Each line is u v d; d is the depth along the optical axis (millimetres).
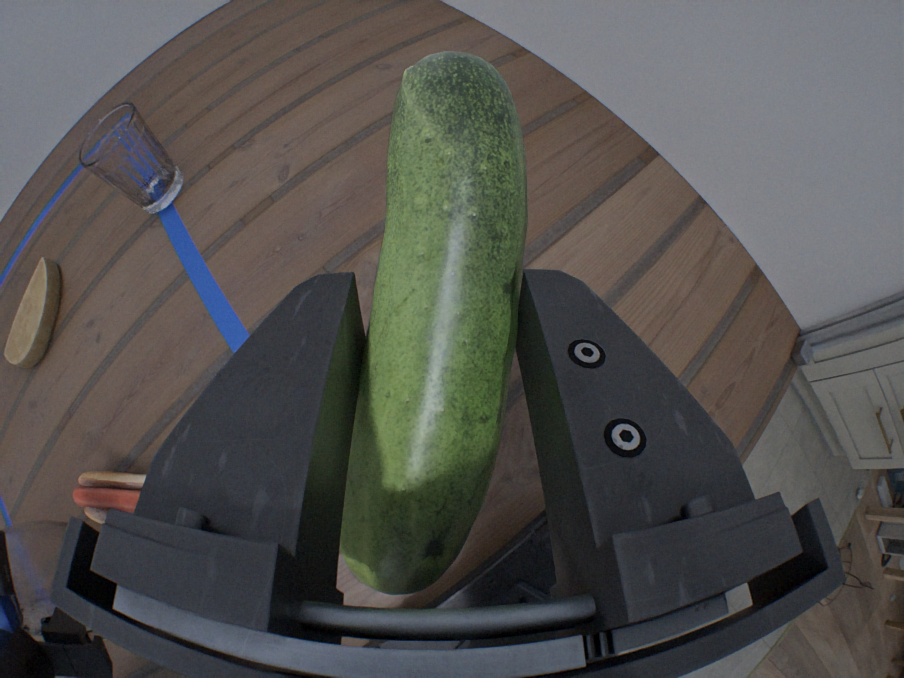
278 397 69
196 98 338
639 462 59
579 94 346
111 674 99
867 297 200
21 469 230
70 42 227
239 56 355
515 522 257
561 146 327
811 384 888
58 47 214
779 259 281
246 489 55
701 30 193
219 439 61
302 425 65
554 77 350
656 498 54
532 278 98
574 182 319
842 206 185
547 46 336
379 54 351
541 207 311
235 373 73
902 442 560
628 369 75
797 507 945
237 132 324
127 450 252
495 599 202
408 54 352
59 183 314
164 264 291
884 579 808
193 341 277
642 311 294
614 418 66
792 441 1001
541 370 85
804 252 248
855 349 664
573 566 58
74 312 277
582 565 53
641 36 243
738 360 289
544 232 306
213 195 307
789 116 183
